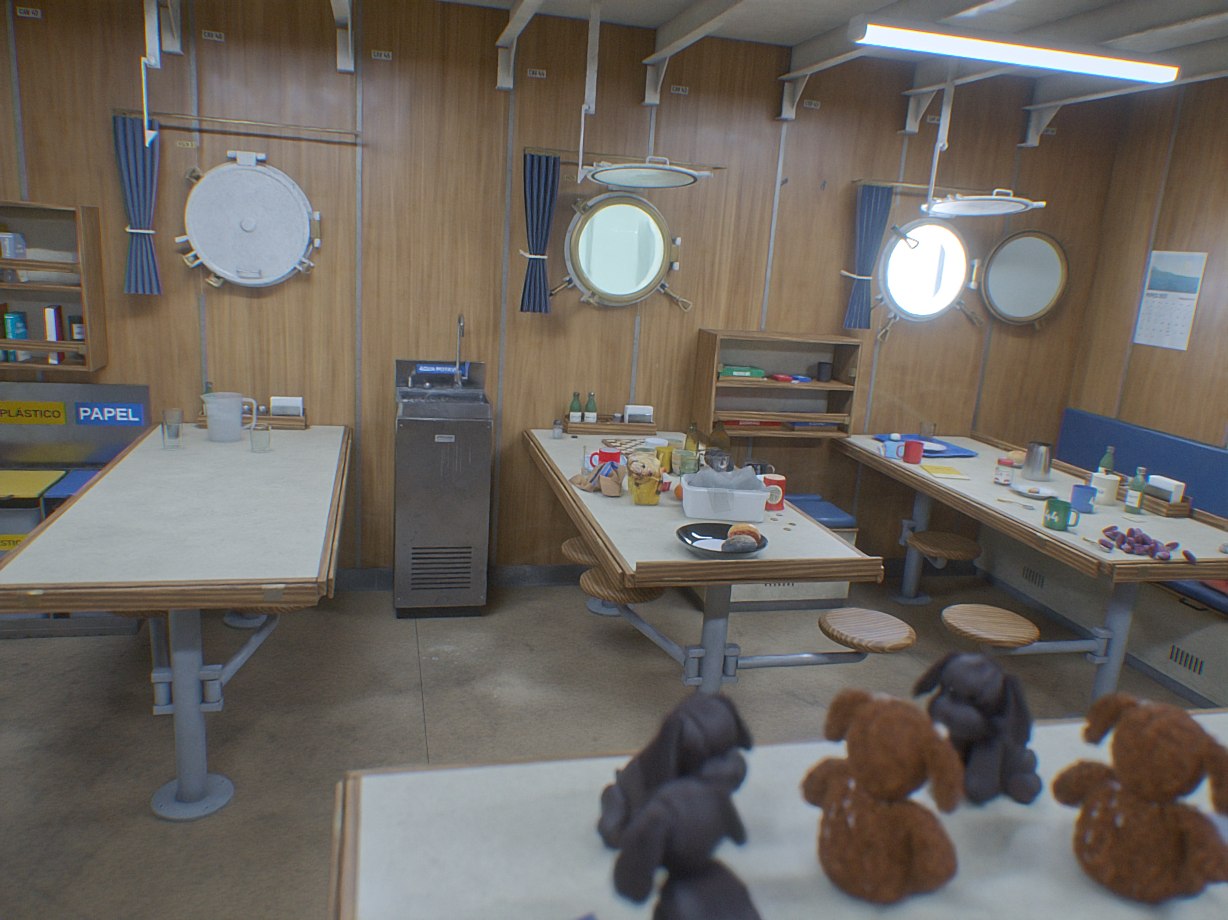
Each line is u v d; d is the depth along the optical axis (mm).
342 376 3823
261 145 3535
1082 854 1310
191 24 3379
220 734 2866
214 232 3507
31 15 3257
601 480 3096
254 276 3579
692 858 1020
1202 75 3310
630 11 3523
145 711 2966
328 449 3442
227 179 3472
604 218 3866
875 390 4430
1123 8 2932
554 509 4192
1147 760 1228
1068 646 3130
